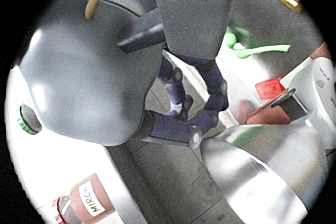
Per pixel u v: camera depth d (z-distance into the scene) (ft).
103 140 0.253
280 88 1.485
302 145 0.350
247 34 1.592
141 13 0.244
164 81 0.566
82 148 1.634
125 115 0.237
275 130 0.410
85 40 0.183
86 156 1.607
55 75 0.202
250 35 1.566
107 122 0.230
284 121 0.806
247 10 1.429
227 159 0.724
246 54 1.581
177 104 0.622
